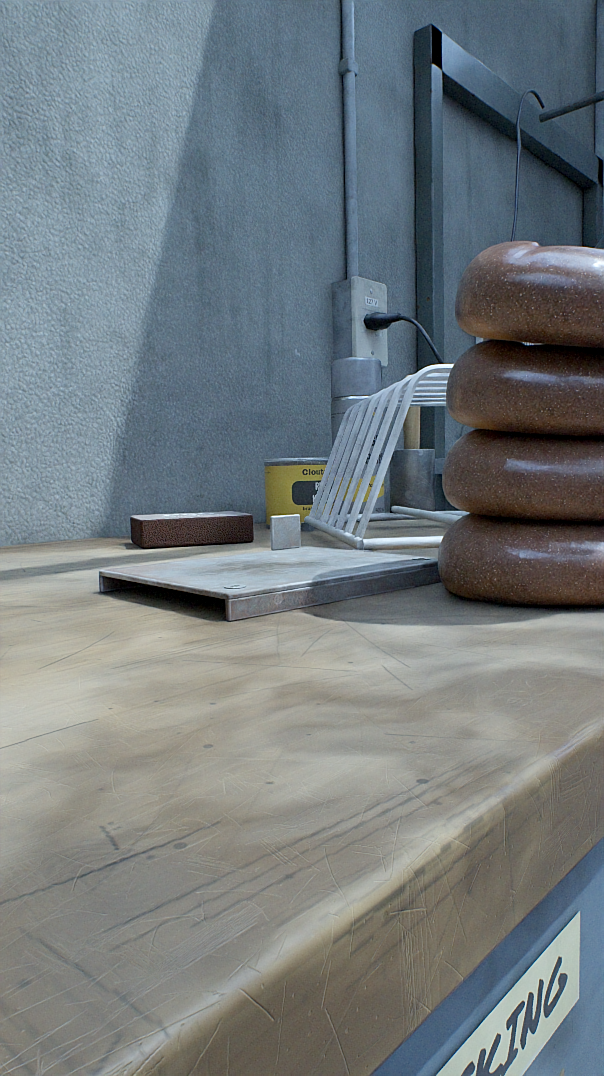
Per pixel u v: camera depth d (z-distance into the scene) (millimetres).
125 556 565
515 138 1369
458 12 1225
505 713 179
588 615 295
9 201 678
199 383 853
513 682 205
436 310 1151
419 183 1143
